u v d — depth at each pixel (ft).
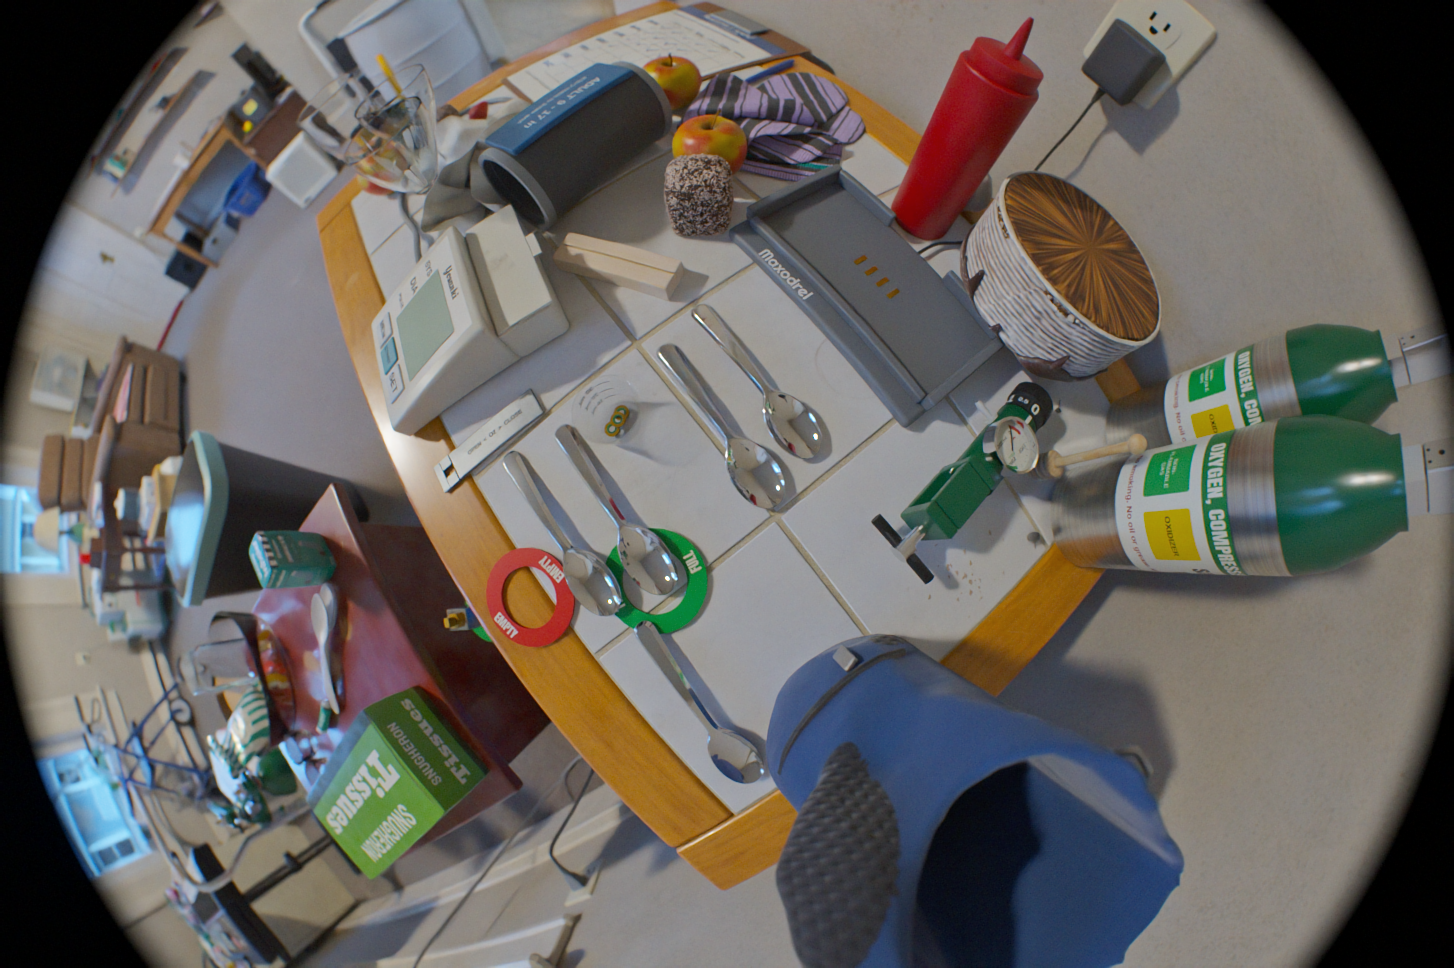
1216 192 0.381
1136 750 0.282
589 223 0.956
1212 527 0.417
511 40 3.892
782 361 0.929
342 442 3.422
